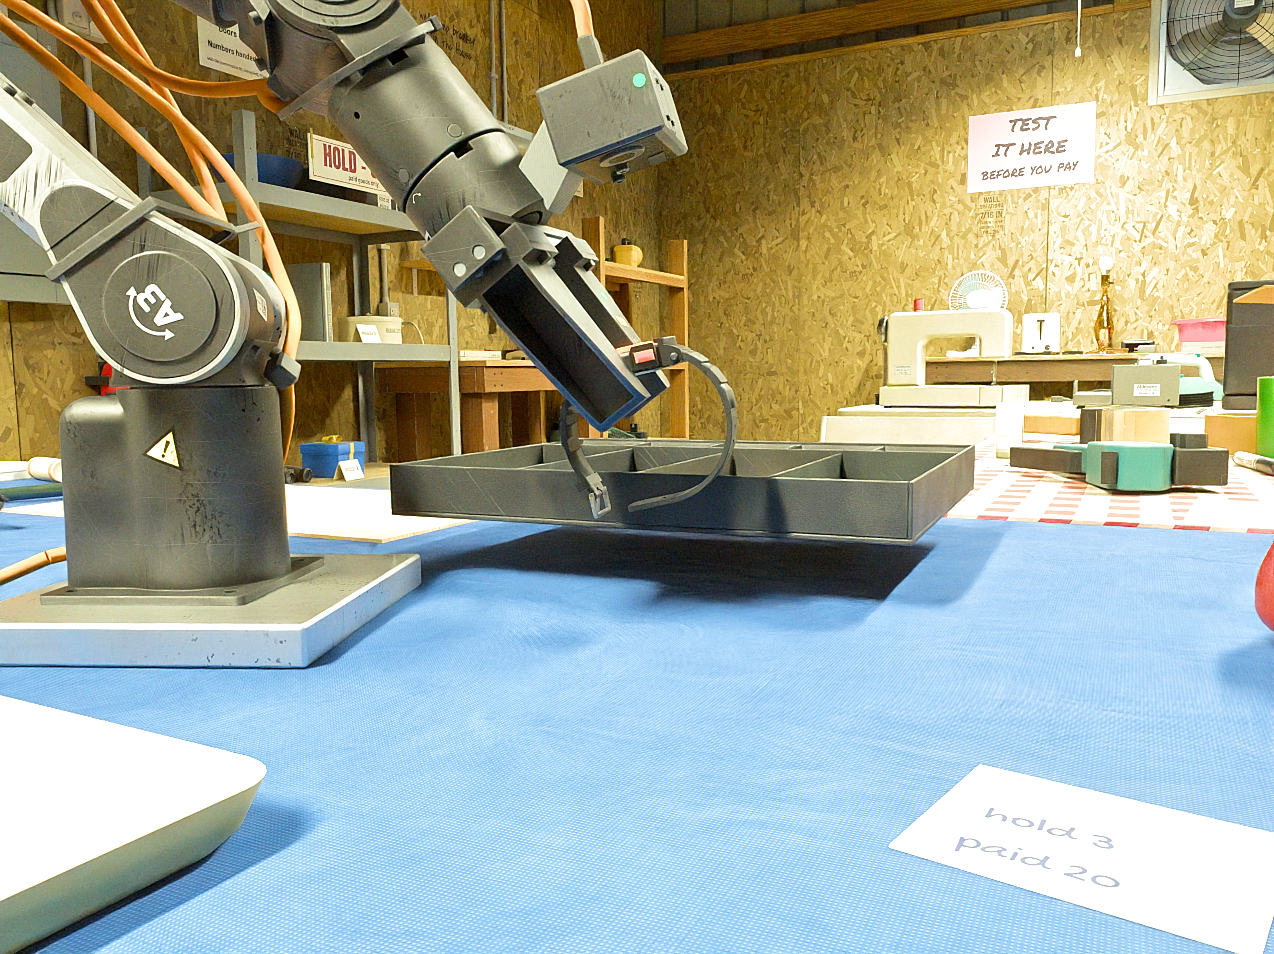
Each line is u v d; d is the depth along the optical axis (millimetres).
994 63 4747
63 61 2506
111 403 429
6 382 2408
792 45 5304
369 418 3503
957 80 4828
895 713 325
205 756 253
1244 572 538
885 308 5089
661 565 579
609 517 507
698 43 5494
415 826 249
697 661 387
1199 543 627
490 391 3369
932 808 253
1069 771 277
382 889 218
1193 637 411
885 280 5075
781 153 5247
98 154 2598
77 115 2544
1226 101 4351
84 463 428
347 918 207
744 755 292
